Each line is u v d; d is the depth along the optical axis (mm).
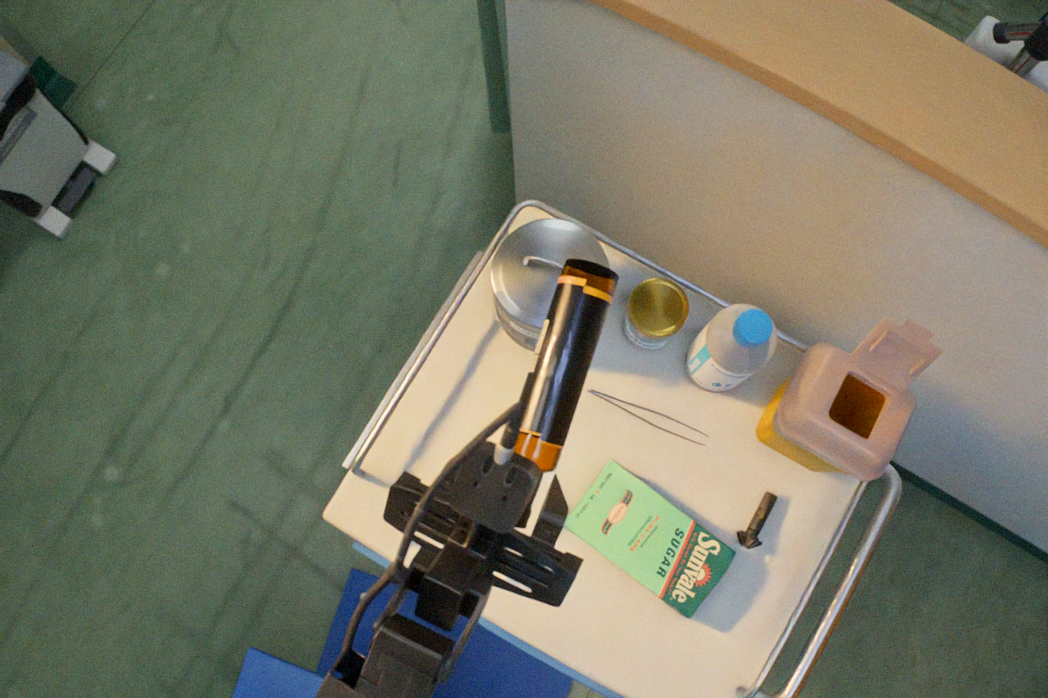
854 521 1710
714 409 906
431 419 915
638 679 844
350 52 2012
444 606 509
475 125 1950
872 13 737
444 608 510
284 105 1984
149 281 1892
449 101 1967
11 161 1683
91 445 1807
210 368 1838
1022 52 887
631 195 1197
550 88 1030
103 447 1805
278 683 952
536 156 1253
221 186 1940
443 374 926
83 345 1863
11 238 1938
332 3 2050
